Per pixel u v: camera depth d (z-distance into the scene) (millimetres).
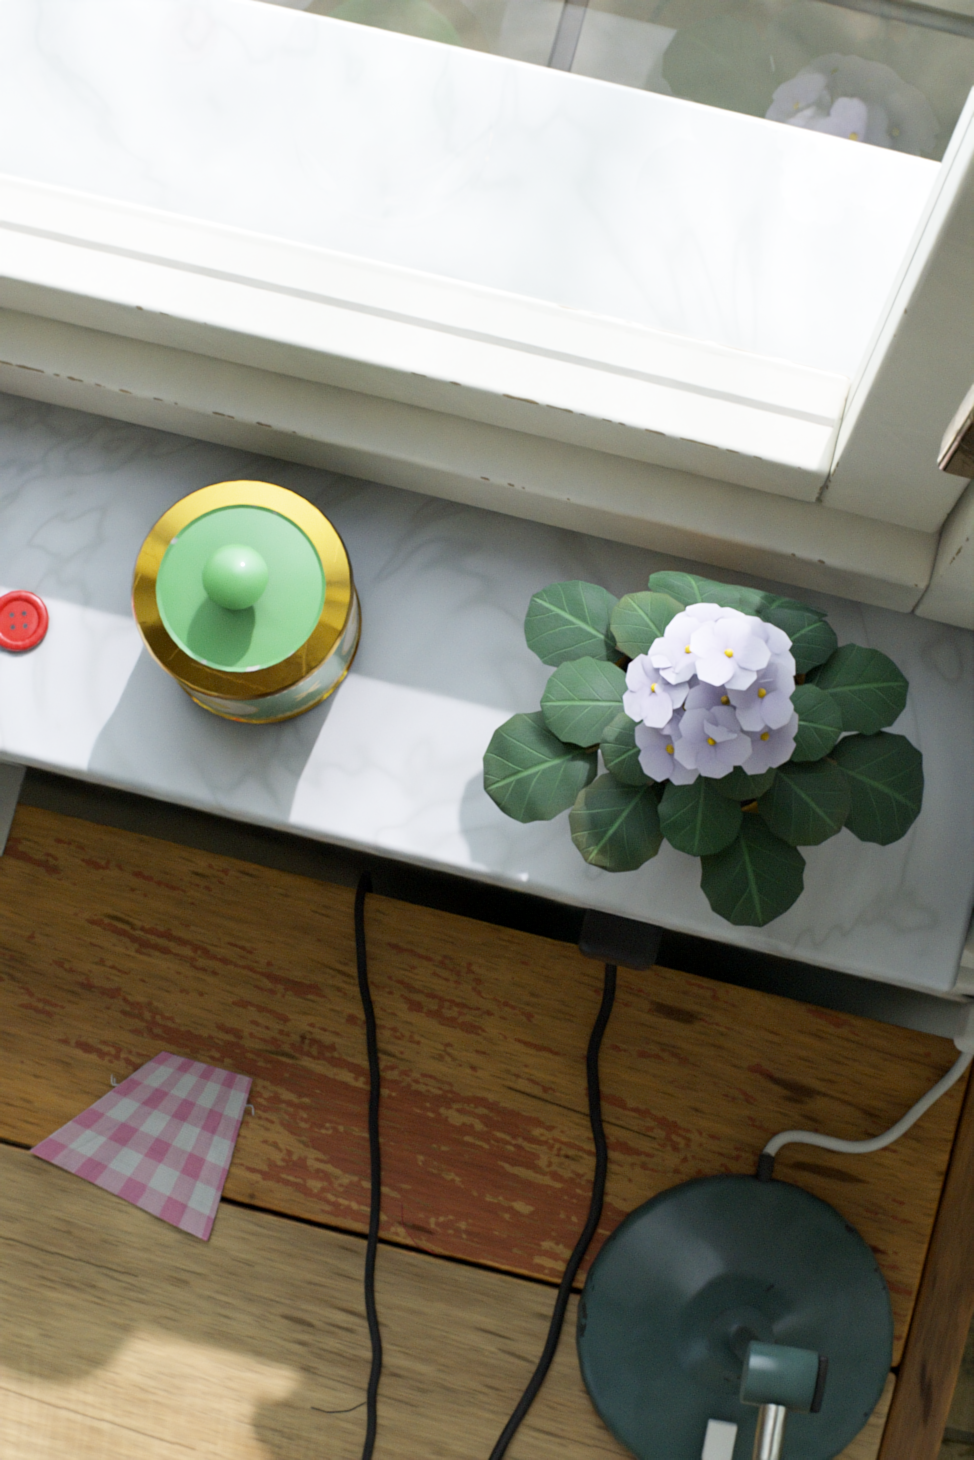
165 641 1077
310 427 1111
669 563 1157
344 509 1162
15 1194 1372
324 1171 1372
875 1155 1370
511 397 1059
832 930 1136
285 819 1145
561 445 1108
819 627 1066
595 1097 1369
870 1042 1378
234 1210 1370
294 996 1384
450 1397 1356
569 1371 1357
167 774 1148
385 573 1158
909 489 1040
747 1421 1330
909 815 1078
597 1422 1353
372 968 1386
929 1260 1364
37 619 1155
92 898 1392
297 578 1079
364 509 1162
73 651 1155
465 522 1161
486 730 1149
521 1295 1362
